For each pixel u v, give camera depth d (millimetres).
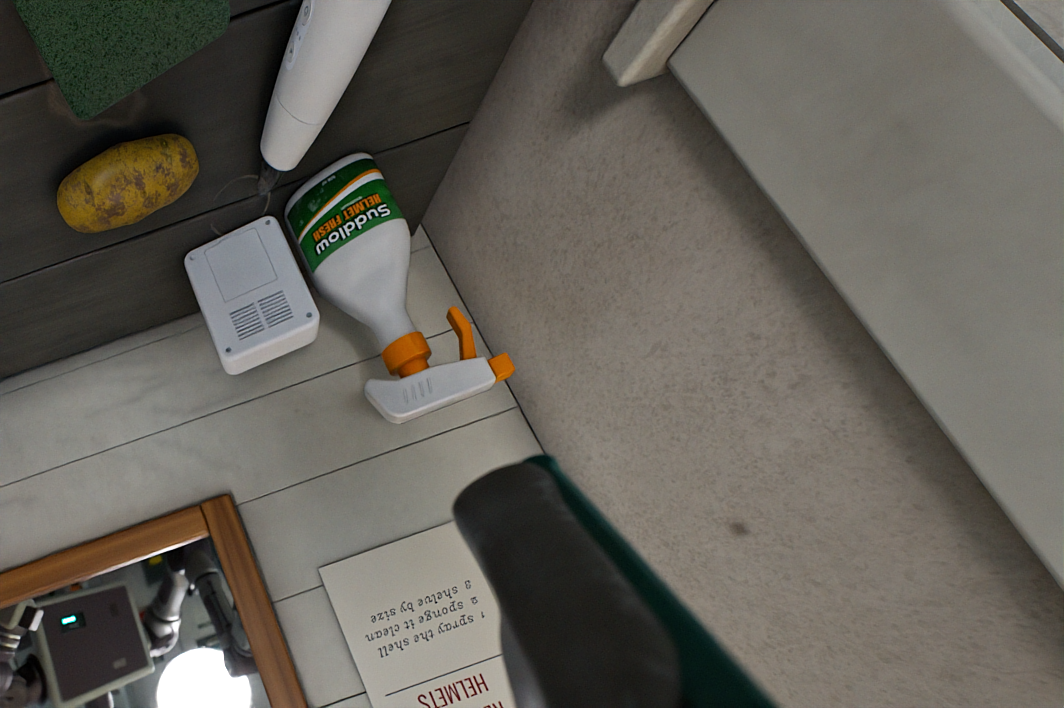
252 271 373
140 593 423
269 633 395
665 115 265
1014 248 168
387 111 327
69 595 427
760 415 269
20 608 427
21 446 475
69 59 211
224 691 401
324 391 466
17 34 220
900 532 230
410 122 342
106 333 459
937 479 213
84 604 424
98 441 470
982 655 218
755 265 249
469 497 56
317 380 469
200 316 493
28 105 249
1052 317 166
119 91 231
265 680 388
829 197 206
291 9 248
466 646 405
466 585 415
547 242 363
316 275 361
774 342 252
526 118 345
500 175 384
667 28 228
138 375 483
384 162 370
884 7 177
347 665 412
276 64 272
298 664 414
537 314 395
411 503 437
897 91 181
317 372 471
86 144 279
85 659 414
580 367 372
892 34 177
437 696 398
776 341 251
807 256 229
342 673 410
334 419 459
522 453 441
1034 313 169
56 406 481
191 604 418
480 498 54
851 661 267
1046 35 158
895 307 199
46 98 249
